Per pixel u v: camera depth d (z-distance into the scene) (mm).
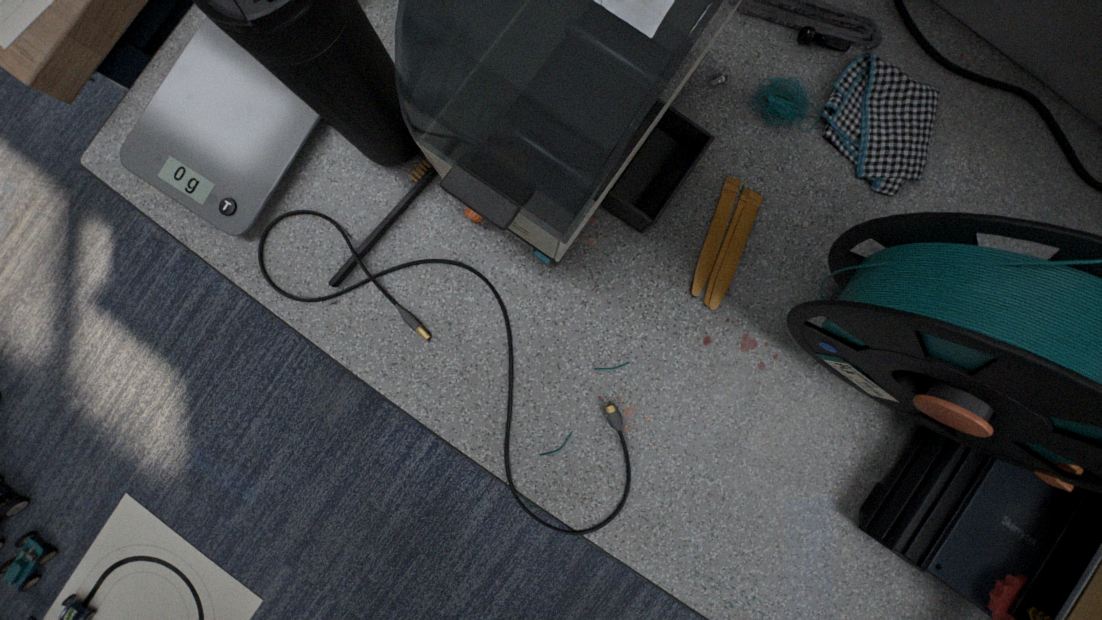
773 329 387
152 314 1187
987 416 207
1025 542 330
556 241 258
